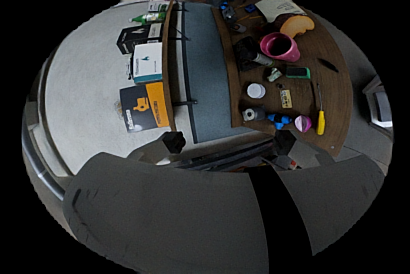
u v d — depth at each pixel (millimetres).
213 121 620
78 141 303
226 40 406
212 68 490
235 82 558
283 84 324
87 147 345
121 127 422
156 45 220
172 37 306
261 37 235
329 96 165
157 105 316
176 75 439
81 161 330
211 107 582
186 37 322
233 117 643
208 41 393
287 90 319
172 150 78
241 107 642
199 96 531
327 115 198
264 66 357
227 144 730
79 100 245
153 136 512
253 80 465
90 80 237
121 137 437
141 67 254
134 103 281
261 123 529
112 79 307
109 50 197
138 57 224
